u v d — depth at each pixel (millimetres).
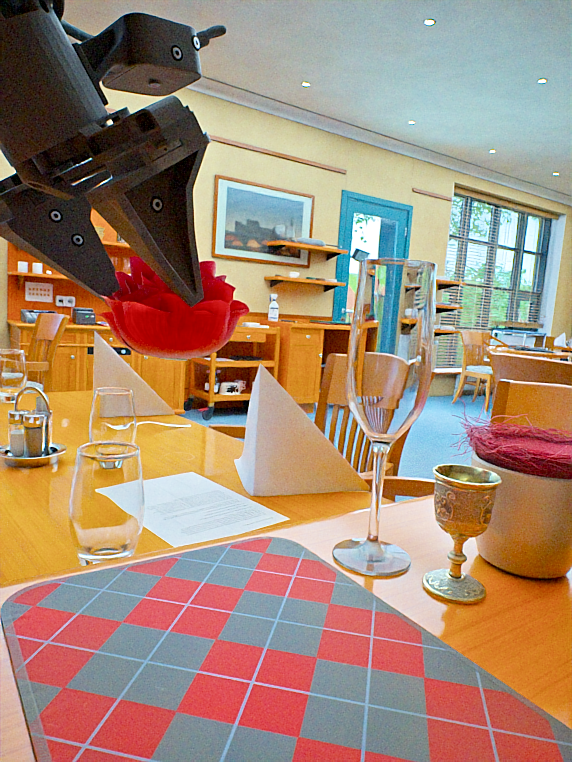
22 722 229
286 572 369
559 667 291
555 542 372
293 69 4531
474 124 5513
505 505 380
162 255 273
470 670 279
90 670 260
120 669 262
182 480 902
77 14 3880
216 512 775
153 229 274
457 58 4142
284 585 352
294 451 859
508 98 4816
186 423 1323
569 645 312
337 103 5207
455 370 7517
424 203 6676
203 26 3926
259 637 295
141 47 290
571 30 3641
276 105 5283
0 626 293
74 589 330
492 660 293
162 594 331
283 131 5433
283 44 4112
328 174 5814
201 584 346
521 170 7052
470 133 5787
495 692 264
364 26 3773
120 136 254
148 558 381
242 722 234
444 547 434
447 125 5595
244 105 5151
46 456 914
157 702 242
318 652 285
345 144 5881
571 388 1272
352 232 6117
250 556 389
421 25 3708
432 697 257
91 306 4629
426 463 3941
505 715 249
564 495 365
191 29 310
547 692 271
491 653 299
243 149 5219
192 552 389
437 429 5168
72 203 338
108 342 4272
